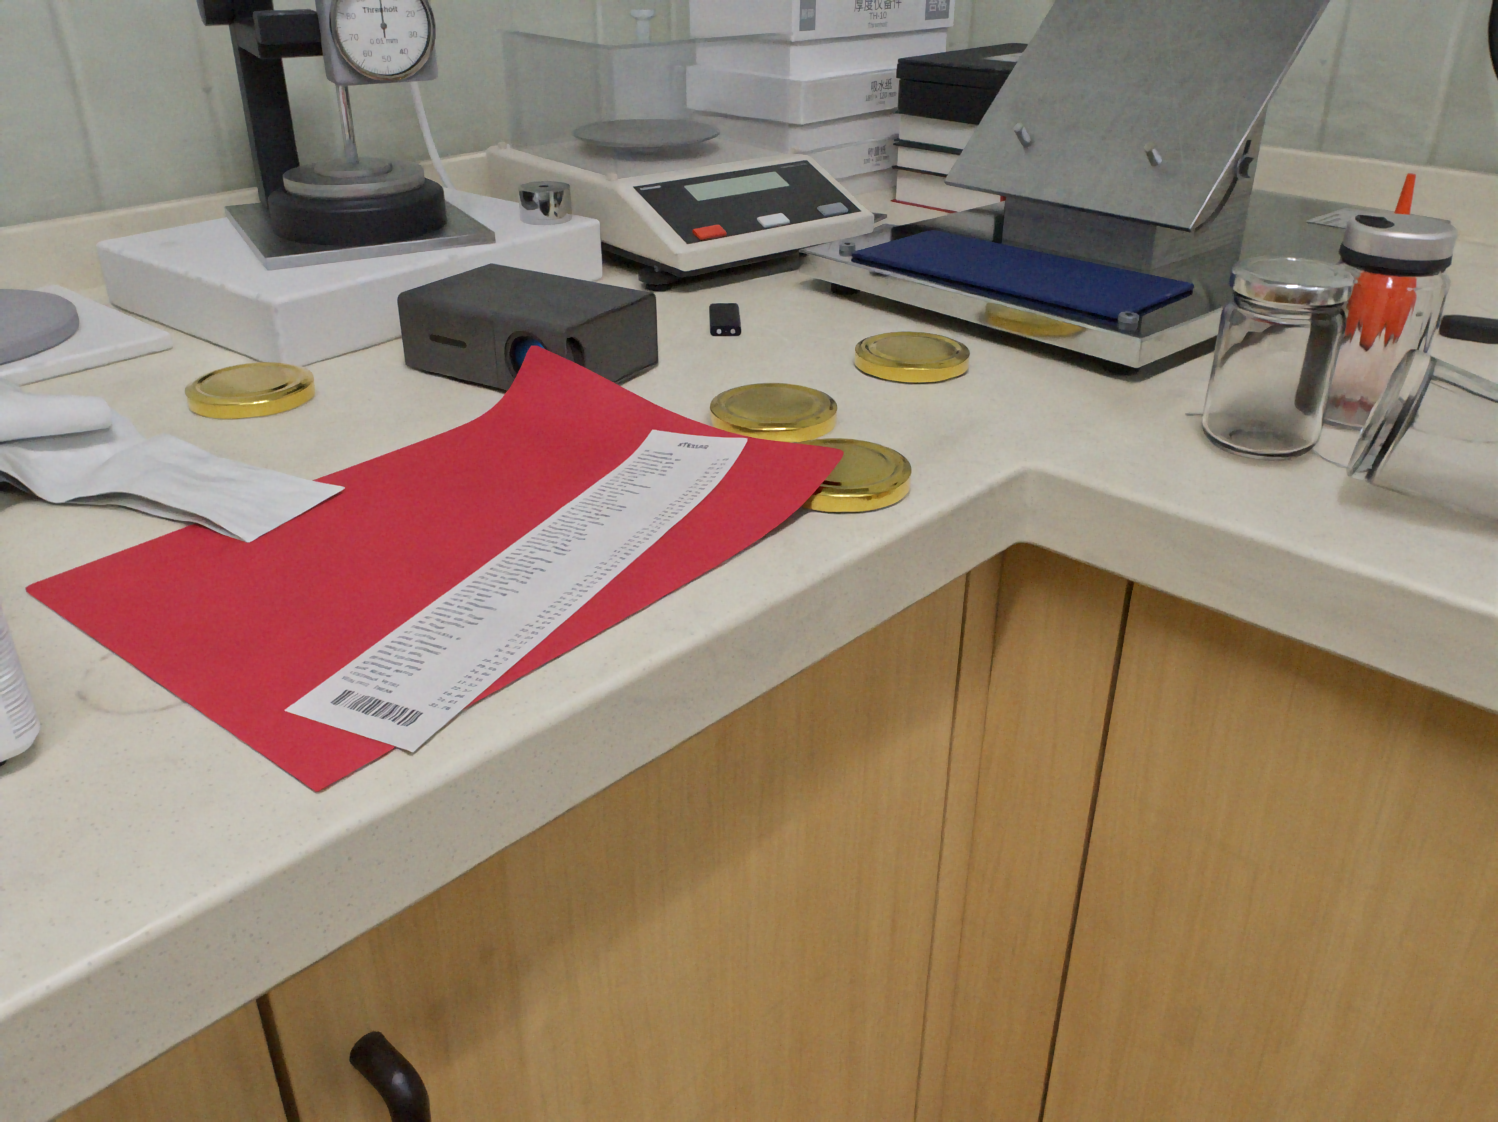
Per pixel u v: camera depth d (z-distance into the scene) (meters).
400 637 0.481
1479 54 1.018
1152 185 0.815
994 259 0.854
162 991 0.358
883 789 0.692
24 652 0.476
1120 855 0.718
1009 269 0.832
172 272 0.798
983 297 0.789
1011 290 0.791
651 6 1.218
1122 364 0.747
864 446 0.626
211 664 0.465
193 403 0.690
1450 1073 0.619
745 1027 0.667
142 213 0.923
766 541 0.557
